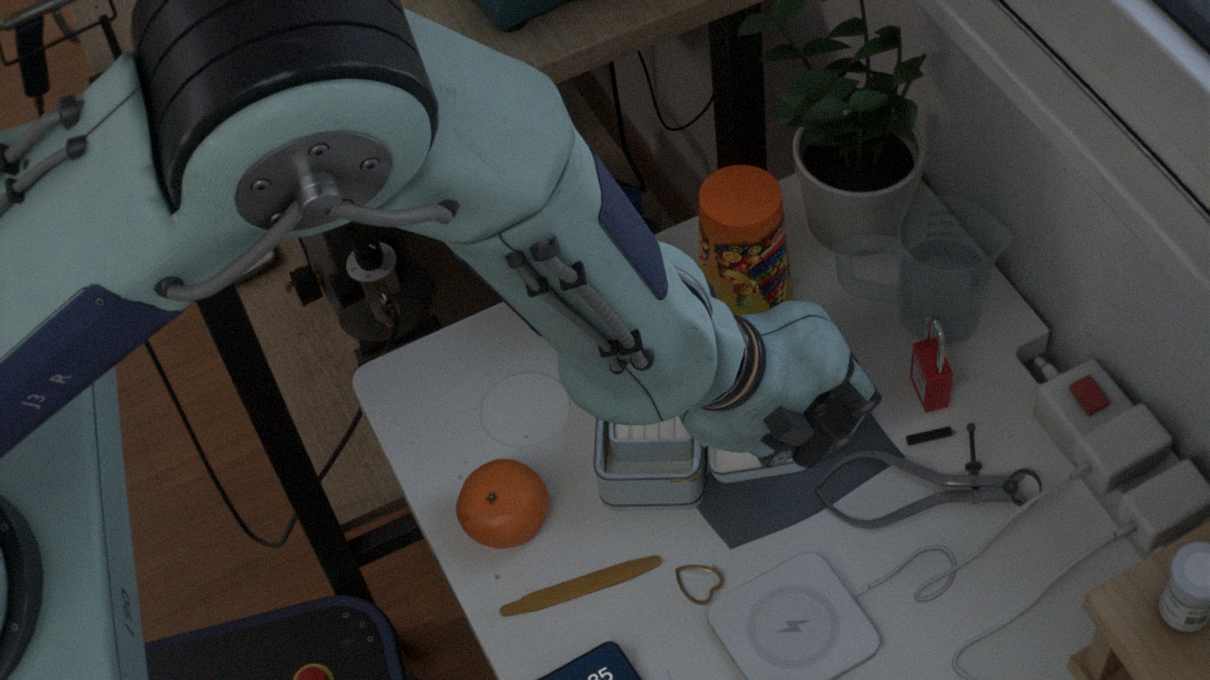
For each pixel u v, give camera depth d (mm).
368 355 1957
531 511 1194
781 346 967
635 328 798
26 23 1411
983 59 1149
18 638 882
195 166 532
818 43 1251
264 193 550
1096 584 1149
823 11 1476
